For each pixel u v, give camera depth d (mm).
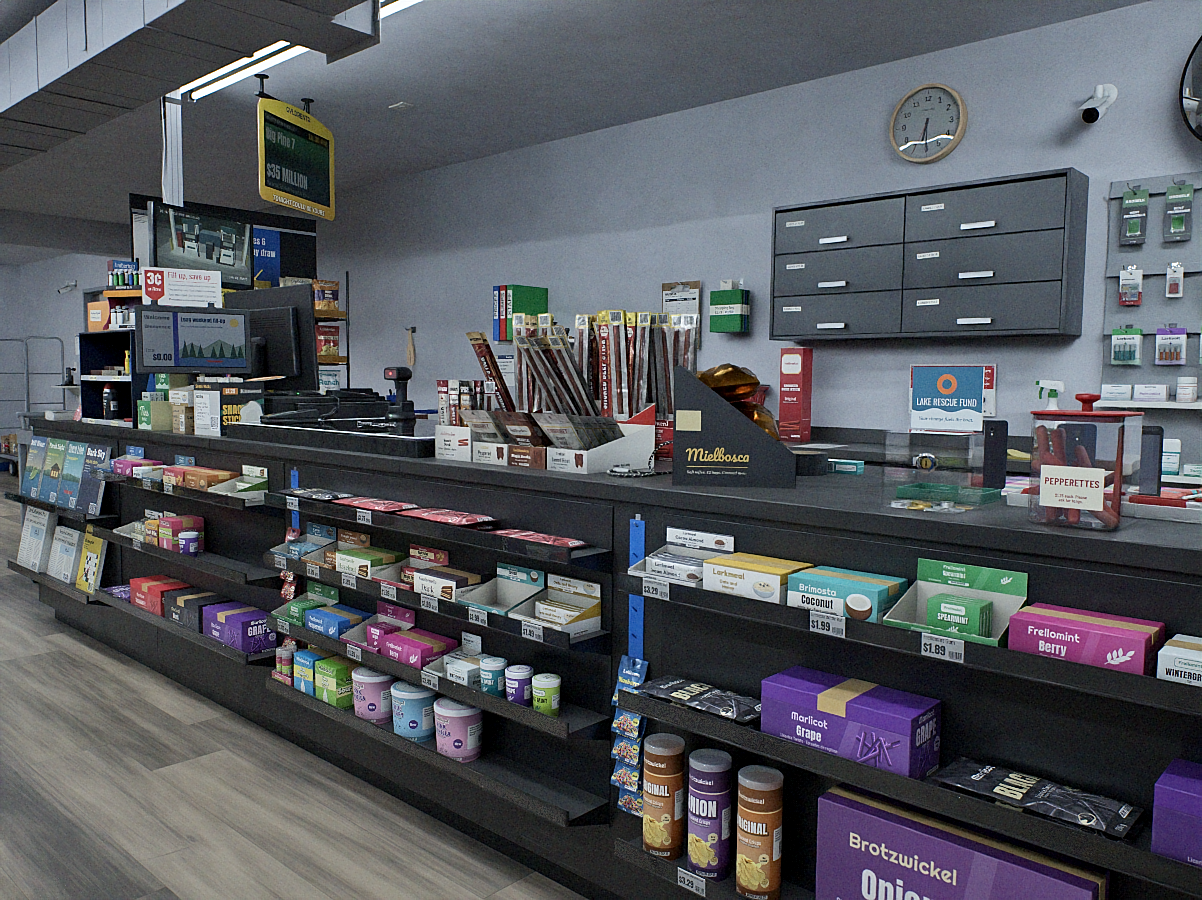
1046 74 3370
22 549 4246
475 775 2036
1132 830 1235
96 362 3942
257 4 2465
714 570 1587
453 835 2358
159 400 3503
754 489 1795
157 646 3489
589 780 1978
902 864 1394
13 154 4191
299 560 2518
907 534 1461
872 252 3646
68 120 3617
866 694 1466
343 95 4285
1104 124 3251
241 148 5309
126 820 2421
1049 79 3364
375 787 2629
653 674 1848
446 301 5756
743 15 3297
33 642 4008
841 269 3739
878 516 1493
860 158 3870
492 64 3840
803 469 2054
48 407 10776
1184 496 1633
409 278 5999
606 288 4858
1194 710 1109
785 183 4114
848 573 1505
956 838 1355
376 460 2434
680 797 1724
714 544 1721
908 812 1435
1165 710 1241
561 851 2053
